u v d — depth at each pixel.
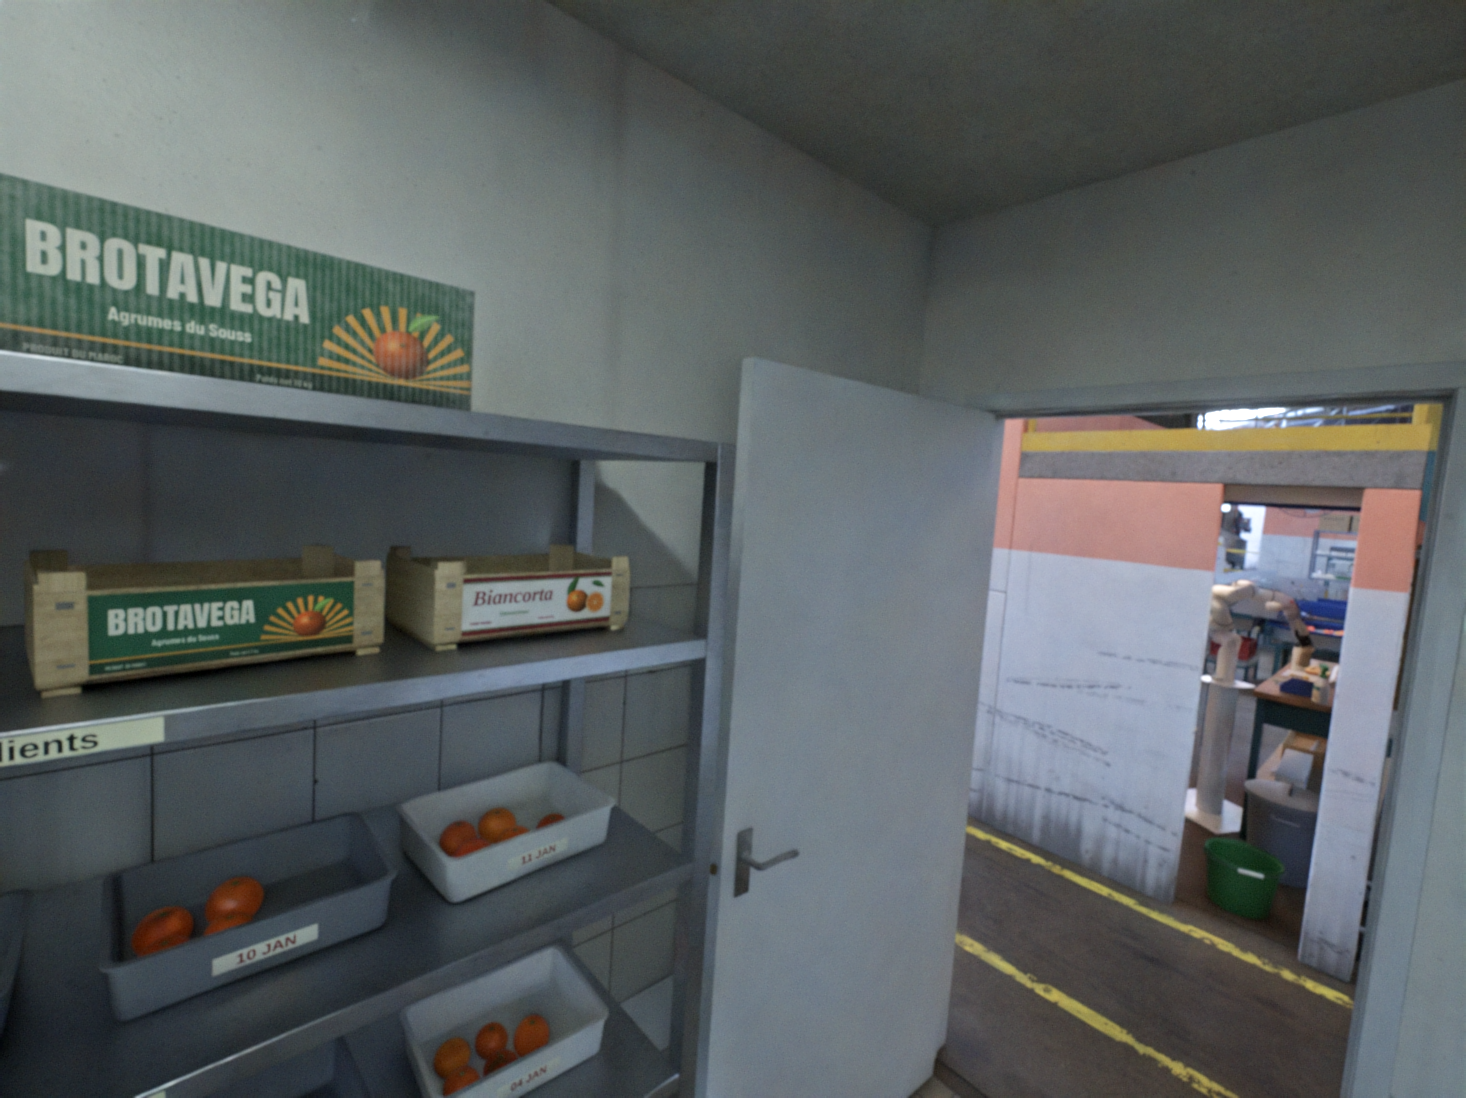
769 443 1.383
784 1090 1.633
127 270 0.590
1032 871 3.323
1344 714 2.652
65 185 0.825
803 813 1.571
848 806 1.678
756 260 1.602
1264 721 3.755
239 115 0.929
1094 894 3.157
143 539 0.908
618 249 1.349
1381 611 2.571
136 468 0.895
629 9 1.205
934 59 1.288
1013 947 2.739
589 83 1.271
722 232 1.524
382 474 1.099
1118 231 1.688
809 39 1.254
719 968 1.449
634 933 1.561
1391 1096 1.325
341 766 1.101
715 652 1.019
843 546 1.563
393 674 0.733
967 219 1.996
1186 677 3.053
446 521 1.176
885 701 1.730
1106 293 1.709
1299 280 1.424
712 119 1.472
